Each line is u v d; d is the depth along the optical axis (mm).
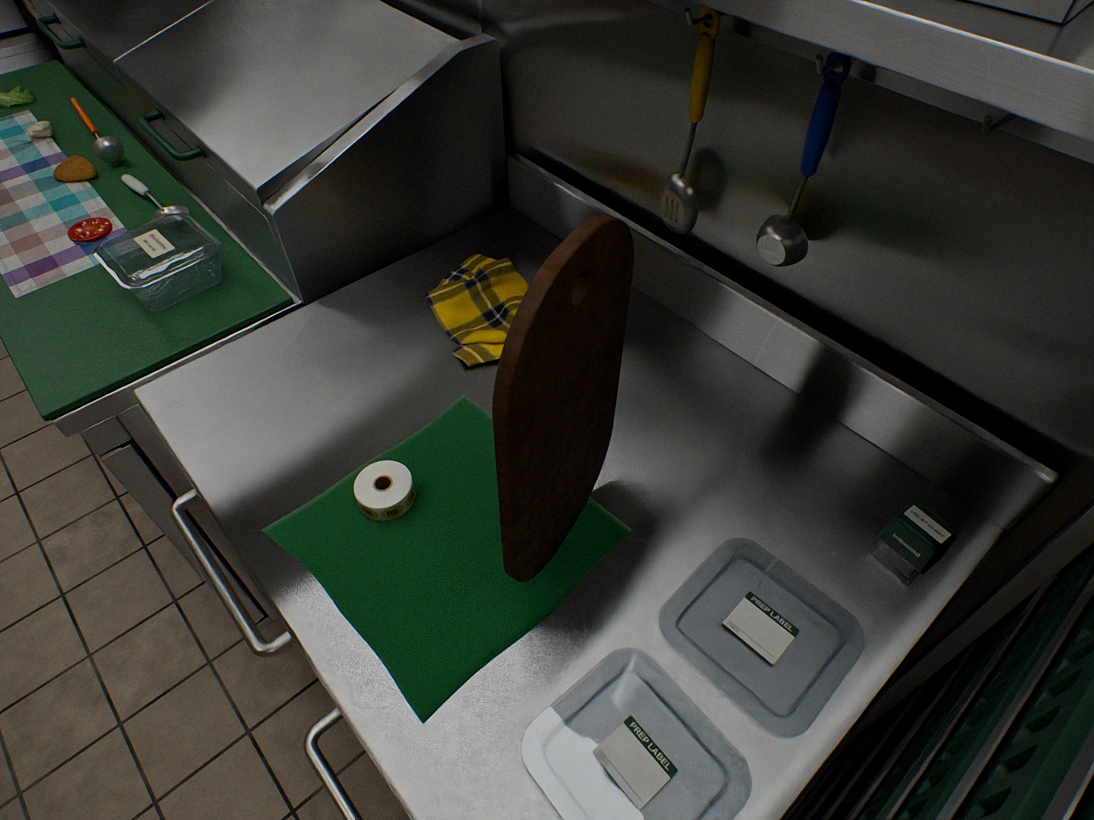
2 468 1962
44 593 1707
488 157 1164
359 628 707
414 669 679
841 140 731
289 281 1074
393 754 629
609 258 543
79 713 1518
